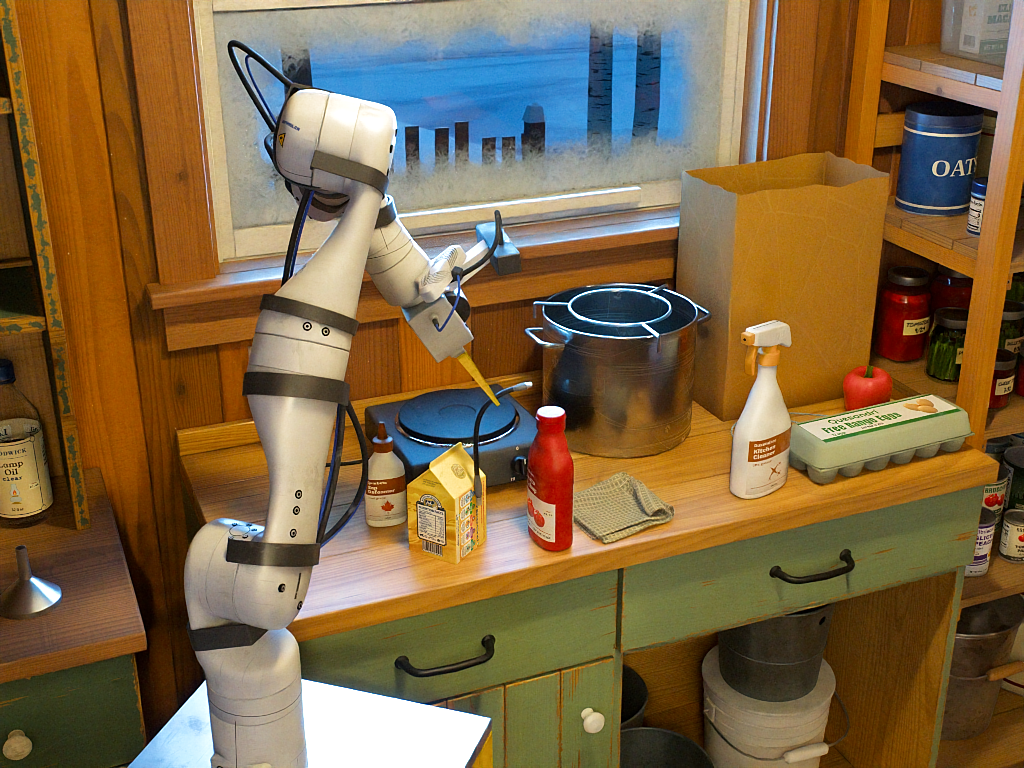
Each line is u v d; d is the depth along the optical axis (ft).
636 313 7.395
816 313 7.275
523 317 7.498
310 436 3.997
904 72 7.480
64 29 6.012
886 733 8.063
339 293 4.017
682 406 6.930
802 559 6.631
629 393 6.723
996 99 6.847
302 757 4.324
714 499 6.470
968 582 7.953
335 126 4.003
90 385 6.666
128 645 5.439
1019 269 6.982
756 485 6.426
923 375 8.050
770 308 7.134
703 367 7.387
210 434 6.945
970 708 8.633
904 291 8.131
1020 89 6.528
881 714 8.080
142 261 6.538
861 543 6.751
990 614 8.454
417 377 7.374
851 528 6.684
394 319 7.188
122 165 6.331
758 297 7.073
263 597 3.918
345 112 4.027
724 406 7.256
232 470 6.778
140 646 5.462
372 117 4.042
